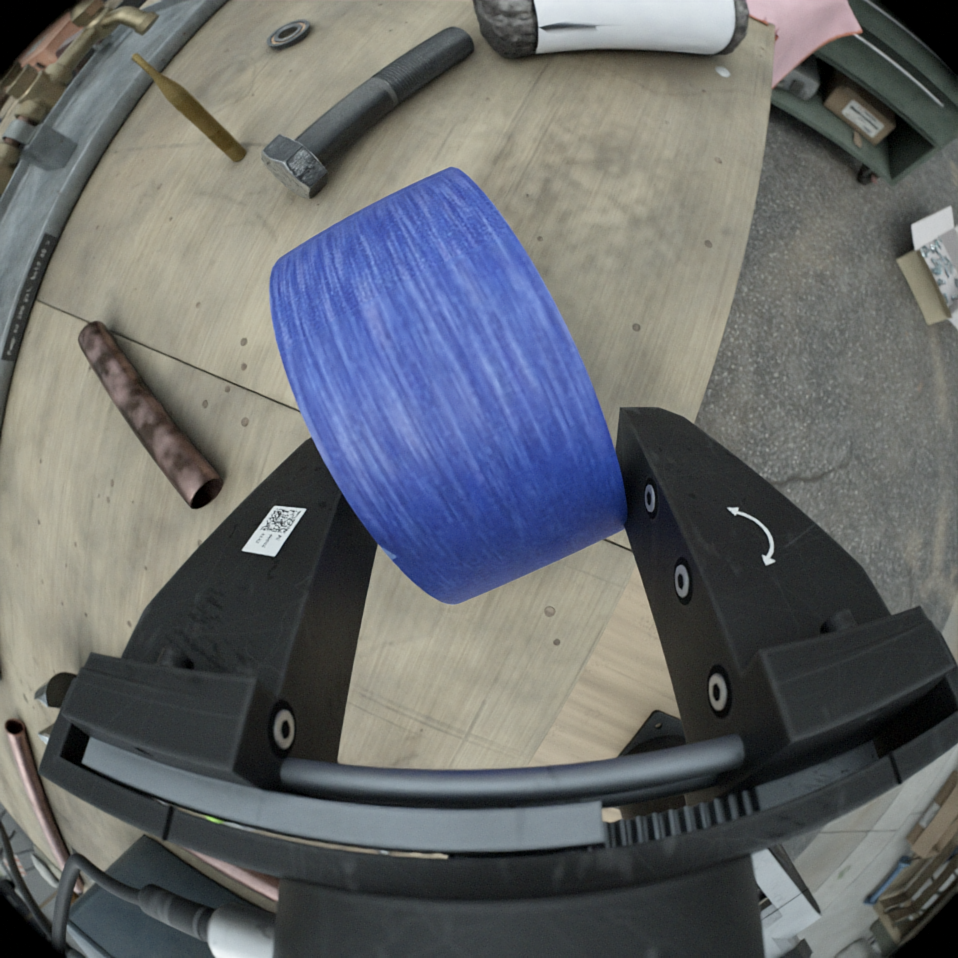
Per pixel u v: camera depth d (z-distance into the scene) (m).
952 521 0.909
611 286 0.184
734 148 0.172
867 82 0.468
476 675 0.199
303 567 0.071
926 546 0.929
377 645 0.203
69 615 0.230
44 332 0.222
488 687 0.199
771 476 0.987
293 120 0.195
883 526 0.950
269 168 0.177
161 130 0.205
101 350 0.192
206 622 0.062
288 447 0.203
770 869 0.122
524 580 0.195
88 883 0.285
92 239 0.214
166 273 0.207
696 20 0.125
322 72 0.191
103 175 0.212
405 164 0.190
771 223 0.942
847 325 0.934
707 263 0.179
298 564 0.072
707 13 0.118
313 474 0.093
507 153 0.185
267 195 0.198
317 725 0.062
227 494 0.208
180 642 0.059
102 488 0.218
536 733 0.198
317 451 0.100
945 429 0.900
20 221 0.223
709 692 0.057
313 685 0.064
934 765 0.916
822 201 0.911
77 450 0.220
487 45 0.181
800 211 0.925
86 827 0.259
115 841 0.252
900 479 0.936
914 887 0.821
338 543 0.083
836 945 0.971
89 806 0.252
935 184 0.812
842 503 0.965
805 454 0.972
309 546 0.075
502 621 0.197
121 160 0.209
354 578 0.090
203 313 0.205
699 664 0.062
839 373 0.947
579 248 0.185
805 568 0.061
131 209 0.209
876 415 0.938
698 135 0.173
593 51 0.175
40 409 0.224
